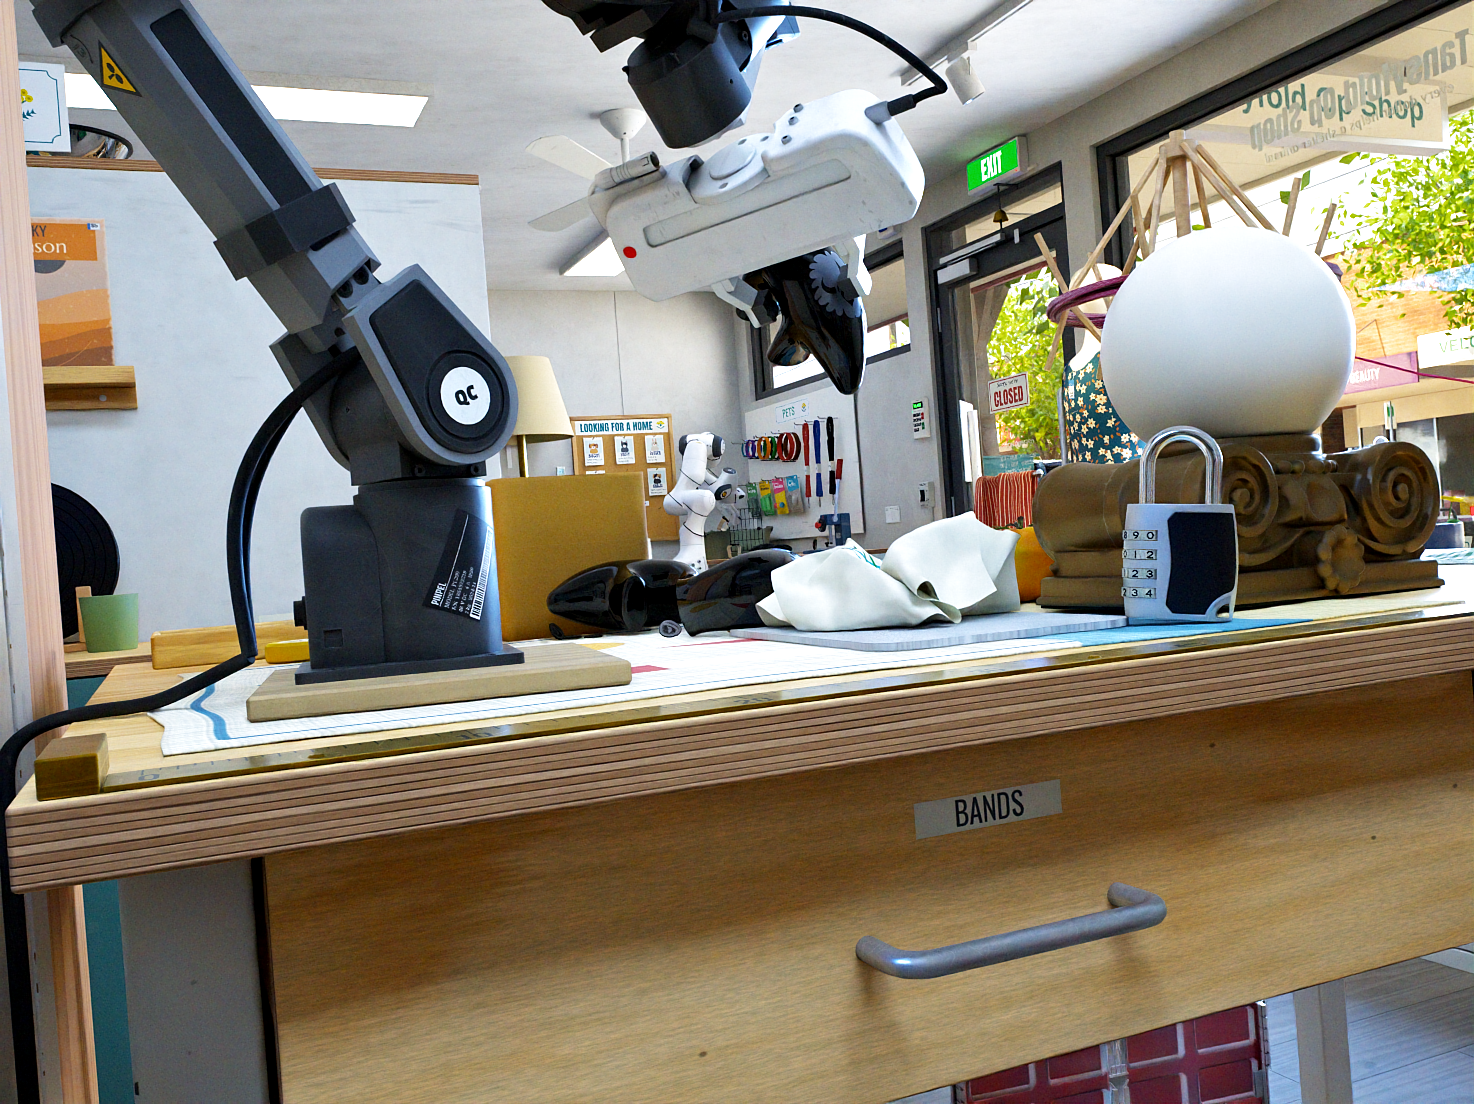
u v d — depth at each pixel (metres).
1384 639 0.574
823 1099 0.489
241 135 0.539
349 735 0.468
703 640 0.807
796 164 0.750
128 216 2.527
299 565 2.635
